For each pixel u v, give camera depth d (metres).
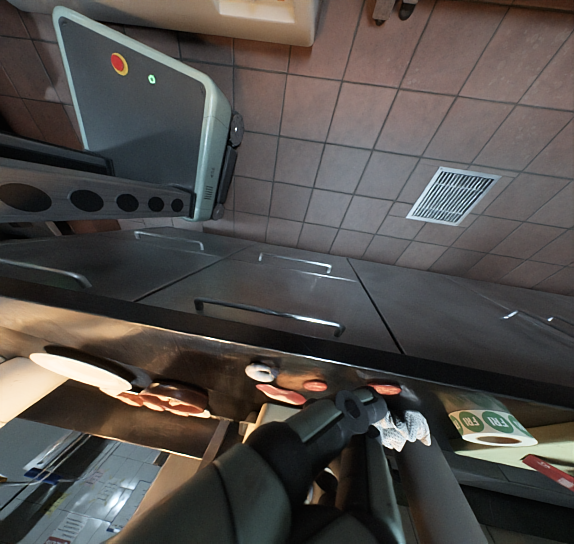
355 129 0.652
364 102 0.605
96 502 1.544
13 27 0.613
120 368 0.327
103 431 0.453
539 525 0.417
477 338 0.346
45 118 0.780
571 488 0.219
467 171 0.682
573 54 0.487
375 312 0.381
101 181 0.390
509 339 0.361
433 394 0.204
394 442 0.225
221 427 0.473
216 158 0.632
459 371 0.205
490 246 0.850
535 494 0.366
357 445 0.064
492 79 0.534
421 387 0.197
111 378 0.353
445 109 0.588
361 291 0.479
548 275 0.901
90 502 1.539
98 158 0.607
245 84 0.620
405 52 0.526
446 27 0.489
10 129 0.831
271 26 0.466
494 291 0.687
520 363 0.293
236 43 0.563
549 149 0.612
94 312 0.203
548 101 0.545
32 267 0.285
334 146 0.694
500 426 0.193
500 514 0.424
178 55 0.599
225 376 0.270
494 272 0.933
